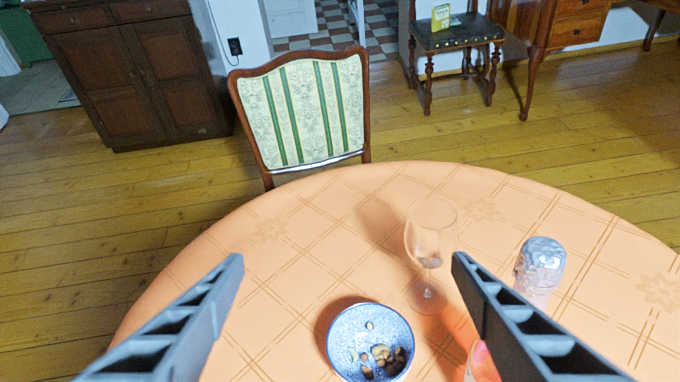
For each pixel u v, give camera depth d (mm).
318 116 1337
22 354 1588
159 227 2063
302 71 1267
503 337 109
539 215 814
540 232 780
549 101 2552
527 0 2163
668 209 1771
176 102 2448
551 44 2135
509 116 2474
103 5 2078
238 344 672
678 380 558
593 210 802
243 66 2792
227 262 153
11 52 4071
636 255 717
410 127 2509
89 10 2084
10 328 1690
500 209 839
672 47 2905
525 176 2039
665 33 2963
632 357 587
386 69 3194
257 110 1297
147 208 2193
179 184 2328
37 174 2587
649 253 714
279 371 628
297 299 726
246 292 751
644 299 652
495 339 115
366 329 643
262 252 823
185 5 2115
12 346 1621
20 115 3306
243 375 630
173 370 96
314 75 1277
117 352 100
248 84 1262
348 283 740
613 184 1925
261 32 2661
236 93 1275
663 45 2945
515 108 2536
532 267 352
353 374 598
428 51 2293
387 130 2514
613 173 1983
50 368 1527
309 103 1310
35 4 2037
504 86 2765
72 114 3215
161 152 2623
